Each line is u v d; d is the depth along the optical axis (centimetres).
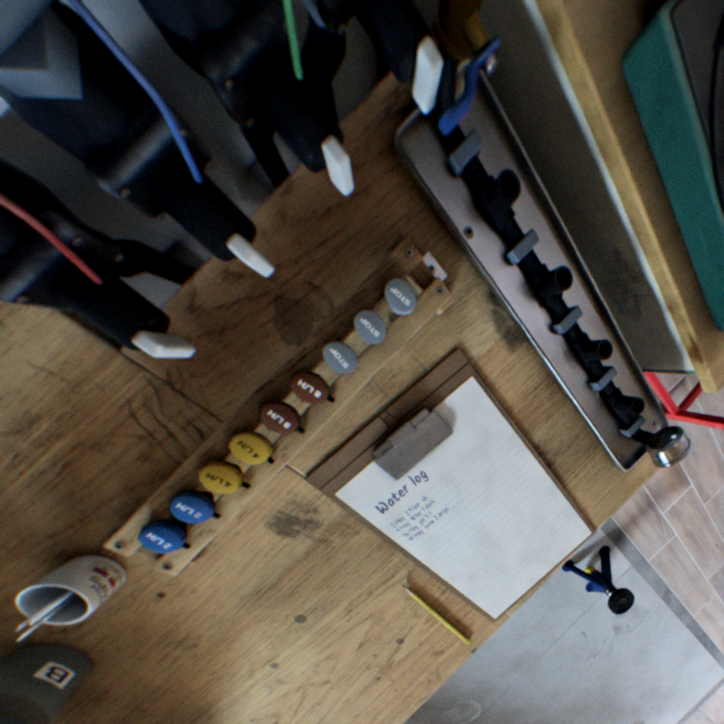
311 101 22.6
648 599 197.1
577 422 51.2
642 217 40.3
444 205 35.5
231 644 45.1
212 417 35.6
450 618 56.4
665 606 205.6
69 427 32.1
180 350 25.7
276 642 47.2
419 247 36.4
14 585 34.9
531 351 44.8
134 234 45.1
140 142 20.0
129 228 43.8
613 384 48.4
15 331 28.8
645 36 29.6
